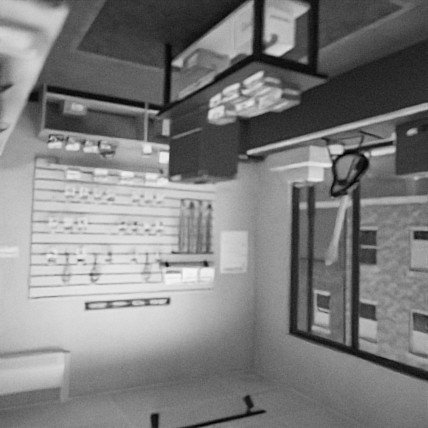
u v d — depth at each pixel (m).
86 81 3.680
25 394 3.882
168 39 2.815
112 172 4.296
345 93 3.292
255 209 5.183
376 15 2.435
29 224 3.943
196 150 2.577
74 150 4.161
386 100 2.960
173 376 4.592
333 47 2.878
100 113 4.297
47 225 3.996
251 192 5.162
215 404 4.024
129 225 4.382
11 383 3.651
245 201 5.116
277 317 4.736
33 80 0.914
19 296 3.883
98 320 4.222
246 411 3.801
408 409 3.304
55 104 4.086
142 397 4.144
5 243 3.841
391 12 2.398
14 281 3.867
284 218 4.718
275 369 4.721
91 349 4.181
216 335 4.865
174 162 2.802
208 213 4.837
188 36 2.764
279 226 4.787
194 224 4.746
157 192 4.517
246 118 4.739
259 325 5.016
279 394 4.316
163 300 4.561
